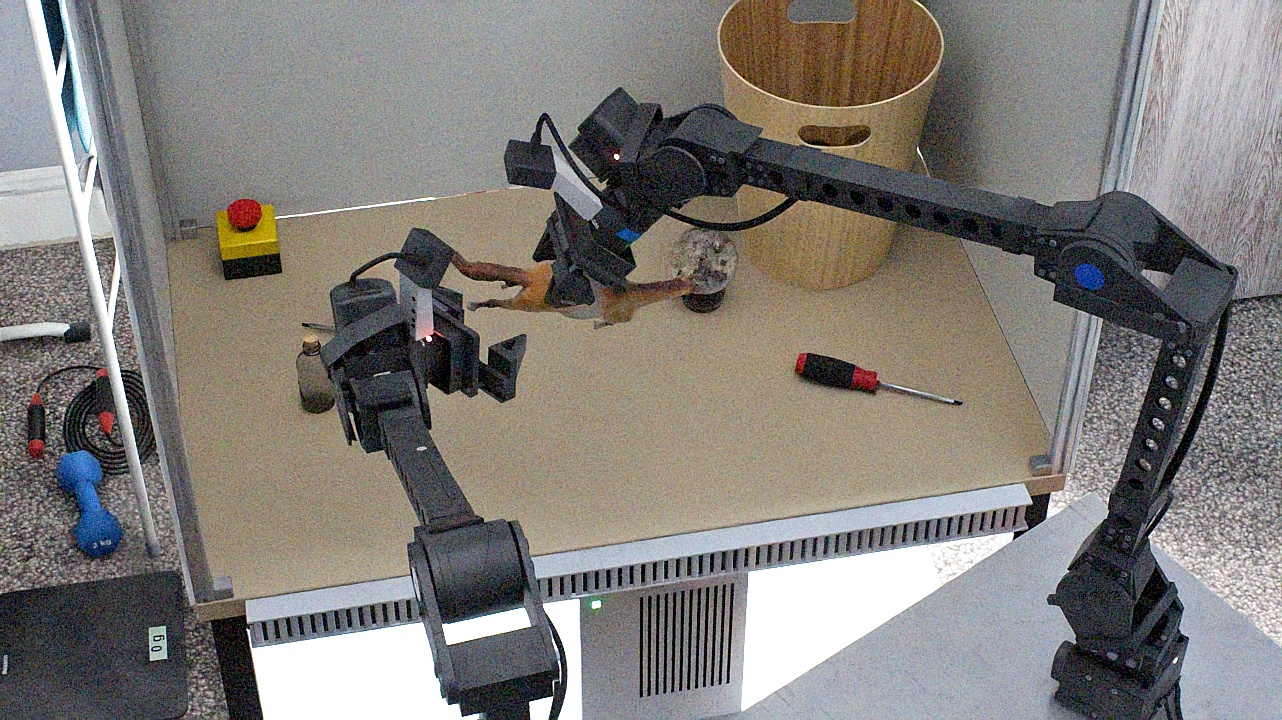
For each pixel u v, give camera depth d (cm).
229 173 275.9
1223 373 367.2
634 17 271.9
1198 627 233.9
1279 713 226.0
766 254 271.5
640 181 212.6
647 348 265.3
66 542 341.8
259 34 263.1
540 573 241.3
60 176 381.9
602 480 250.4
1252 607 332.4
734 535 245.0
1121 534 212.6
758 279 273.8
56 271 385.2
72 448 355.7
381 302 207.1
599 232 218.6
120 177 198.8
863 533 246.5
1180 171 355.7
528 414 257.7
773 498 248.5
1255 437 357.0
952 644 232.3
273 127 272.5
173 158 272.8
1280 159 357.8
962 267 275.3
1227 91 346.0
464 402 259.1
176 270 275.2
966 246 276.7
